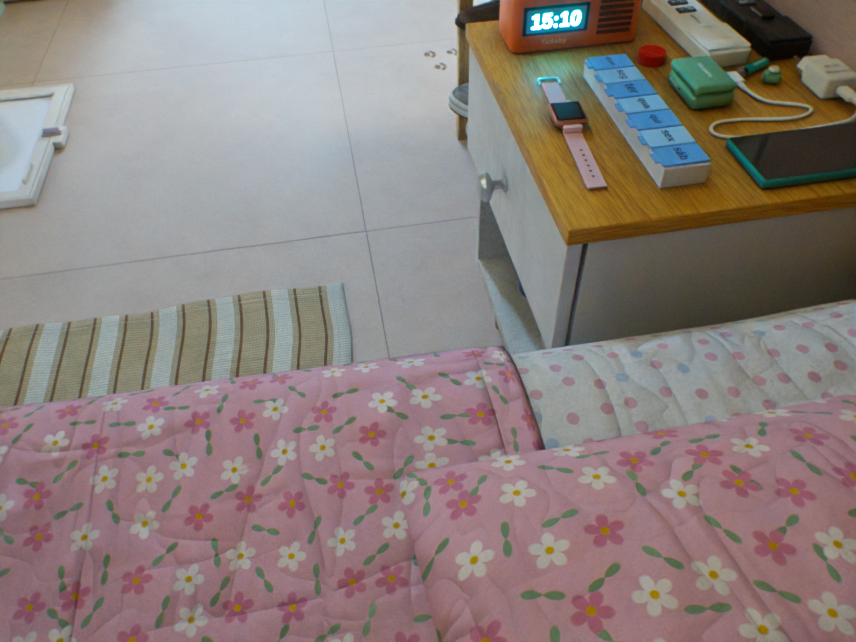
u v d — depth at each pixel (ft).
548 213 2.129
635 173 2.100
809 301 2.377
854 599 1.014
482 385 1.727
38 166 5.095
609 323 2.269
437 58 6.256
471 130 3.085
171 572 1.454
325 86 5.951
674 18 2.681
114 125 5.589
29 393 3.718
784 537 1.095
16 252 4.541
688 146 2.060
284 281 4.300
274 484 1.564
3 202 4.821
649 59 2.526
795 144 2.131
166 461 1.613
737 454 1.254
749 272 2.212
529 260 2.429
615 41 2.674
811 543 1.085
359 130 5.463
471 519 1.242
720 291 2.254
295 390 1.742
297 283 4.285
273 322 4.033
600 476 1.246
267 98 5.832
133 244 4.572
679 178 2.032
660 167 2.019
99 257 4.490
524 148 2.239
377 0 7.146
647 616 1.023
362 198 4.861
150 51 6.467
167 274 4.365
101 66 6.284
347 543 1.465
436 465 1.569
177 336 3.967
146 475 1.594
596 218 1.958
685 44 2.616
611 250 2.031
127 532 1.512
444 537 1.254
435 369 1.782
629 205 1.995
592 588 1.072
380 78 6.026
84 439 1.660
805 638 0.975
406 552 1.439
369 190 4.923
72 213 4.812
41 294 4.265
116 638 1.370
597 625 1.030
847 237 2.176
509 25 2.606
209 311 4.101
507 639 1.074
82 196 4.945
